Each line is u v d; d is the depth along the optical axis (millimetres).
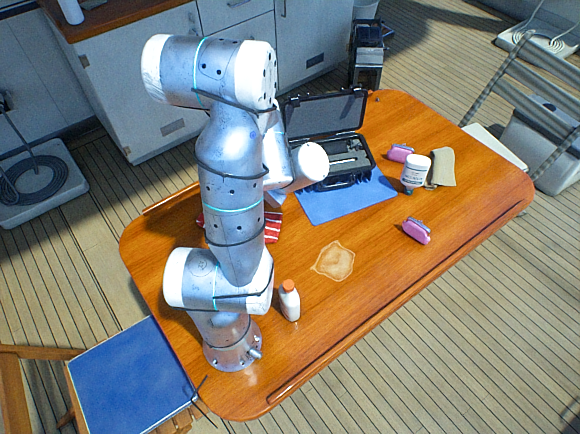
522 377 1737
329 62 2865
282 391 1009
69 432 1660
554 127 1706
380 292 1182
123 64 1986
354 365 1785
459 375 1748
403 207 1360
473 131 1896
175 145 2617
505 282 1998
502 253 2094
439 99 2824
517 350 1804
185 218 1357
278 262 1249
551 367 1758
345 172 1371
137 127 2267
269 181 922
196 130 2562
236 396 1026
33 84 2323
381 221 1329
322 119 1401
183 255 779
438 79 2955
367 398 1704
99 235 2226
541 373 1744
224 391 1033
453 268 2051
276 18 2351
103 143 2656
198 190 1428
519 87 2877
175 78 563
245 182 624
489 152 1497
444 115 2725
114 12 1853
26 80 2288
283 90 2883
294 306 1055
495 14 3453
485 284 1995
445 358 1792
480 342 1829
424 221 1324
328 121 1414
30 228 2269
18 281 2075
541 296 1950
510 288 1979
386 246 1272
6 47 2128
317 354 1082
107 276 2076
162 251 1284
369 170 1377
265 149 927
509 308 1919
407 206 1362
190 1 1985
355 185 1417
